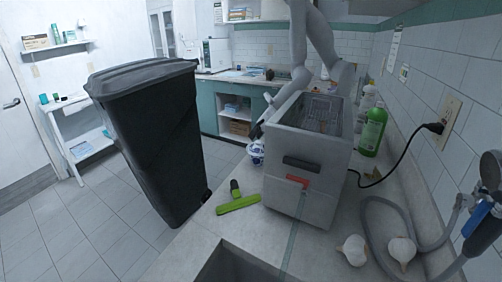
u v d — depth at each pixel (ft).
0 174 4.527
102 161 7.630
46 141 5.700
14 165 4.851
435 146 1.432
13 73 4.476
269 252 1.383
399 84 2.691
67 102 5.260
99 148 6.631
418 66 2.033
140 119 3.175
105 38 7.048
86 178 6.617
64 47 5.724
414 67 2.159
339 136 1.195
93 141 7.121
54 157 6.032
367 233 1.443
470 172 0.950
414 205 1.549
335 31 6.401
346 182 2.032
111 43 7.330
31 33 4.684
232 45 8.654
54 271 3.574
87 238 4.469
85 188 6.137
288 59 7.652
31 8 4.525
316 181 1.337
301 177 1.389
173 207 4.542
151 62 3.520
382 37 4.480
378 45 4.917
